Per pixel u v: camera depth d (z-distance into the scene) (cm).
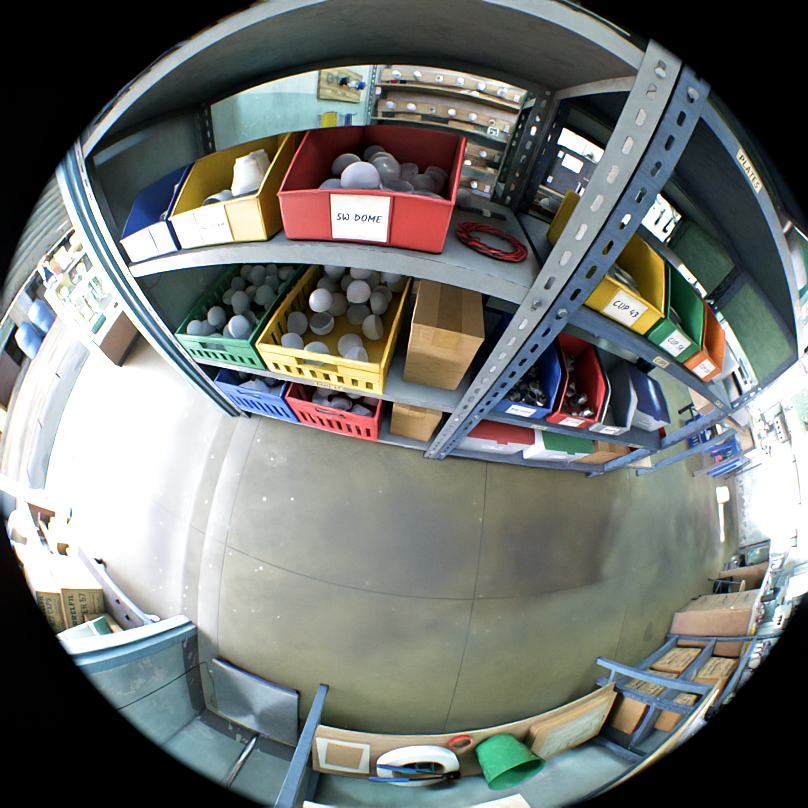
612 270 28.6
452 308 46.0
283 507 82.2
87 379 73.0
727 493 120.3
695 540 92.3
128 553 46.2
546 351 61.7
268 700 32.3
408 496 92.9
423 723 41.6
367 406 93.1
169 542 60.0
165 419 84.6
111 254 16.5
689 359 28.9
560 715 30.6
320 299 52.4
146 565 48.8
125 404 79.6
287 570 71.0
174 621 36.9
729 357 27.3
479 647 65.2
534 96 29.7
